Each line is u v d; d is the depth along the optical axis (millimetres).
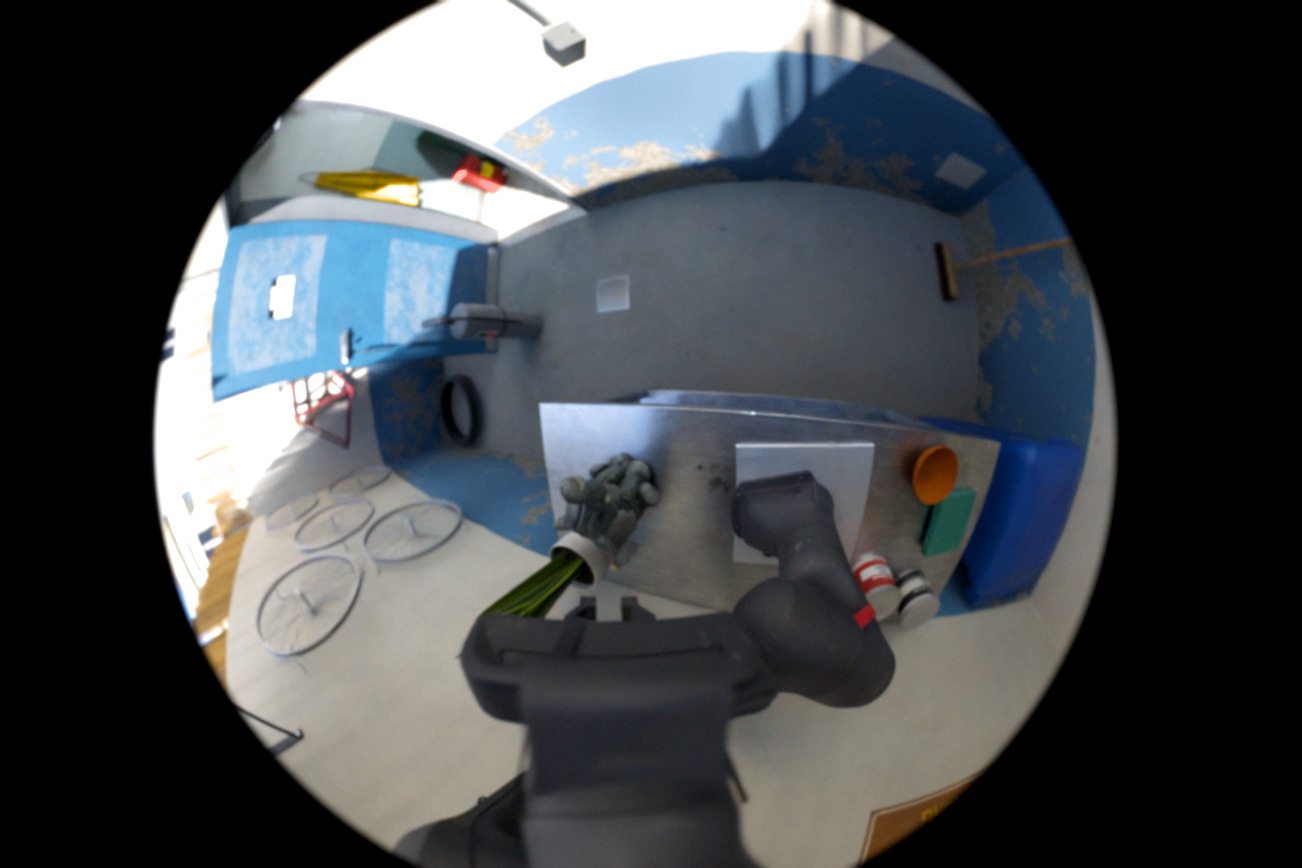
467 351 1639
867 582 385
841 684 138
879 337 901
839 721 246
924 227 554
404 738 177
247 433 518
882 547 420
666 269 1254
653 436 592
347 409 1365
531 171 818
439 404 2254
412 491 1355
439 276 1274
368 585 578
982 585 255
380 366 1664
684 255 1194
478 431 2196
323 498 1077
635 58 235
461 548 901
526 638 140
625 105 467
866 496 415
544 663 62
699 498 584
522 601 464
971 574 320
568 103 428
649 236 1230
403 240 946
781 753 227
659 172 926
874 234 736
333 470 1313
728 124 530
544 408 703
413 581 672
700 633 157
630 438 617
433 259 1188
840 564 265
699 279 1204
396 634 446
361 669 283
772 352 1163
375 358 1033
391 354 1124
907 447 363
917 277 694
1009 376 381
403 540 881
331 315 708
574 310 1538
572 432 683
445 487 1442
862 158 447
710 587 634
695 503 591
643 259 1284
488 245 1535
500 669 100
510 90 298
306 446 1068
